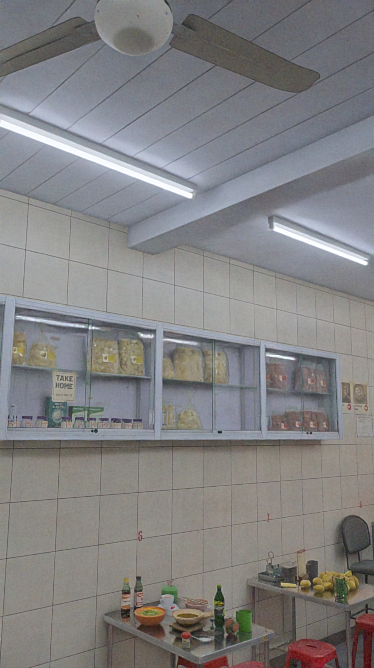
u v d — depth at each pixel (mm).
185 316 4305
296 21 2014
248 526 4463
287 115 2607
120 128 2727
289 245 4410
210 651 2892
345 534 5131
